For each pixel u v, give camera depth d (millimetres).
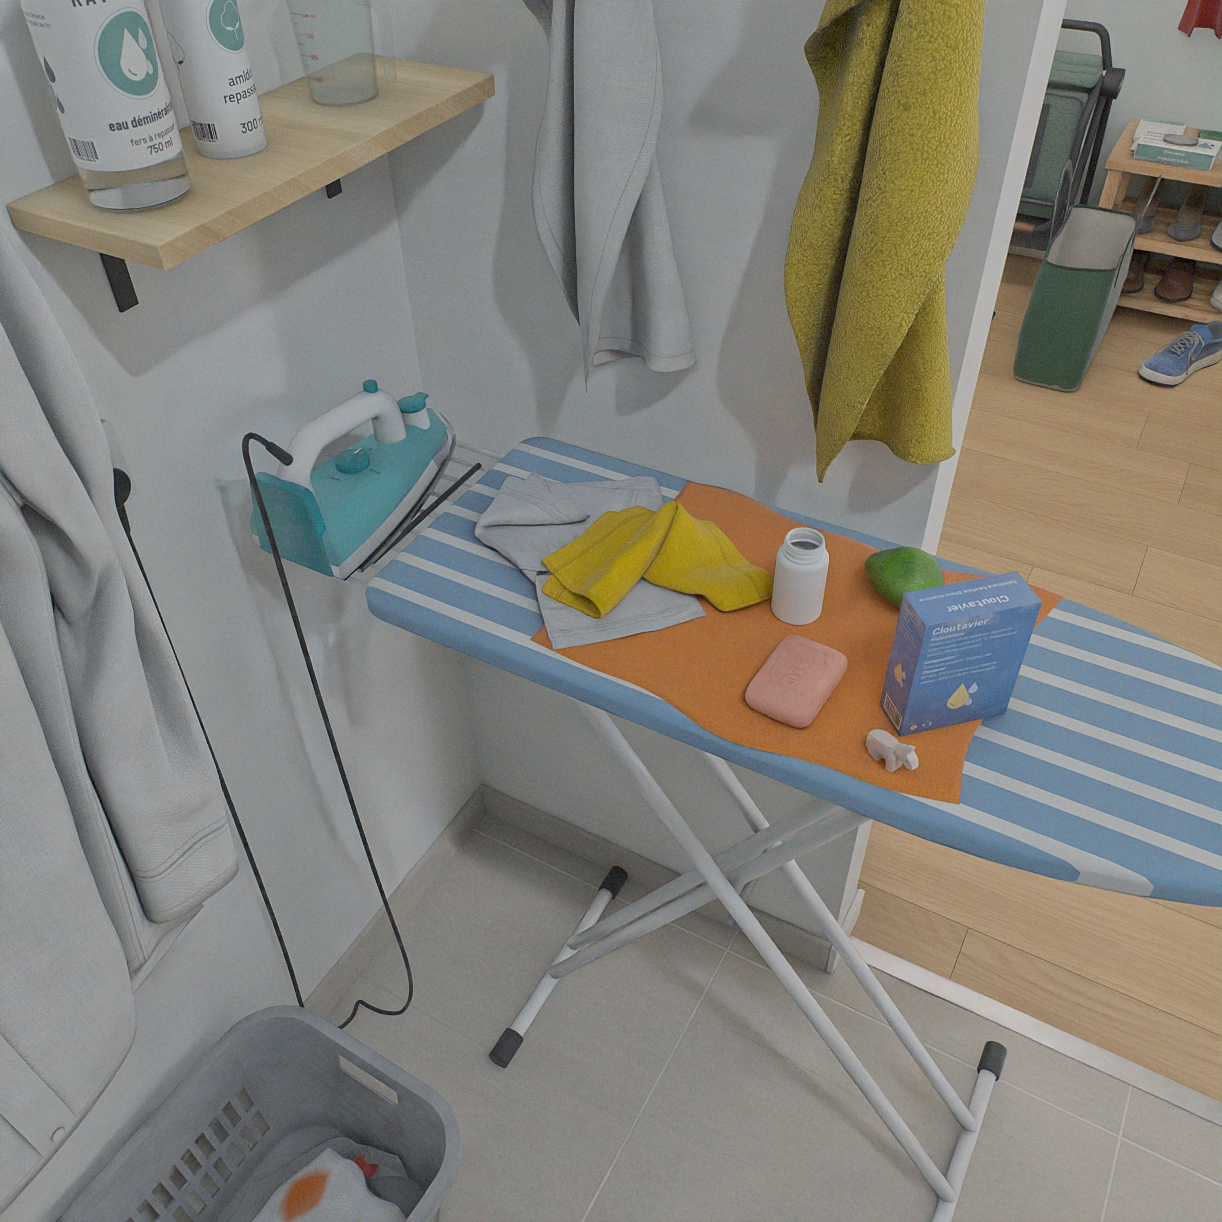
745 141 994
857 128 851
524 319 1249
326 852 1559
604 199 979
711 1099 1587
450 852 1888
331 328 1216
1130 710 954
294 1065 1492
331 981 1667
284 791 1421
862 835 1569
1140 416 2873
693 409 1206
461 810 1889
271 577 1262
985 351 3135
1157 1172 1502
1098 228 3047
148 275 982
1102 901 1813
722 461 1230
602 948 1563
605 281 1030
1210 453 2744
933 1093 1587
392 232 1254
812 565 995
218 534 1165
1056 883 1840
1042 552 2475
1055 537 2513
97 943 765
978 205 926
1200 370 3036
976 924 1787
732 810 1615
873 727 945
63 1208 1300
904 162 821
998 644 886
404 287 1304
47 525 642
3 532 602
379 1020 1686
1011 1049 1632
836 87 879
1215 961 1730
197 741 791
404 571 1111
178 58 858
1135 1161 1513
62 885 716
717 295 1105
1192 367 3009
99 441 629
